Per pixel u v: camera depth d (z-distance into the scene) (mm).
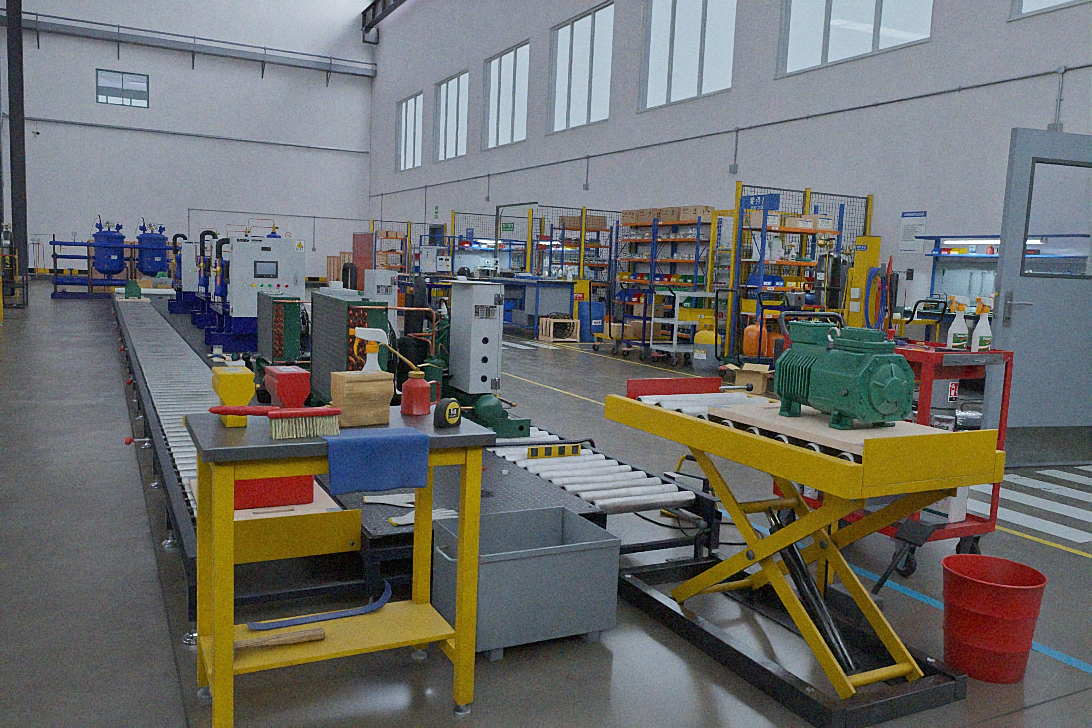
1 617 2590
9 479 4104
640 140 15751
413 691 2253
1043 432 5372
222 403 2032
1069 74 8796
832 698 2168
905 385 2272
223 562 1830
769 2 12692
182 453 3655
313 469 1902
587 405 7051
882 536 3794
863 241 7561
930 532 2858
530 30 19671
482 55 22129
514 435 4274
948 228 10071
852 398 2234
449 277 9413
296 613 2711
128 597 2779
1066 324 5322
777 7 12544
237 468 1828
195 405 4821
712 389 3159
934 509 3482
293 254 7450
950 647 2520
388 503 3003
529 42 19724
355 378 2023
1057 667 2560
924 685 2280
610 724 2131
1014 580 2584
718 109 13765
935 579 3274
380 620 2291
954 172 9991
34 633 2493
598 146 17073
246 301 7325
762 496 4391
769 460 2249
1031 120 9160
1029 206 5125
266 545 2606
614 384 8403
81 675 2261
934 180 10231
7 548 3177
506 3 20798
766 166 12795
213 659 1857
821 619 2444
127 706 2118
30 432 5145
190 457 3573
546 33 18975
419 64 26443
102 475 4248
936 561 3486
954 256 9869
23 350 9070
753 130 13038
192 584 2443
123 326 9460
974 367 3385
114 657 2368
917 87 10425
